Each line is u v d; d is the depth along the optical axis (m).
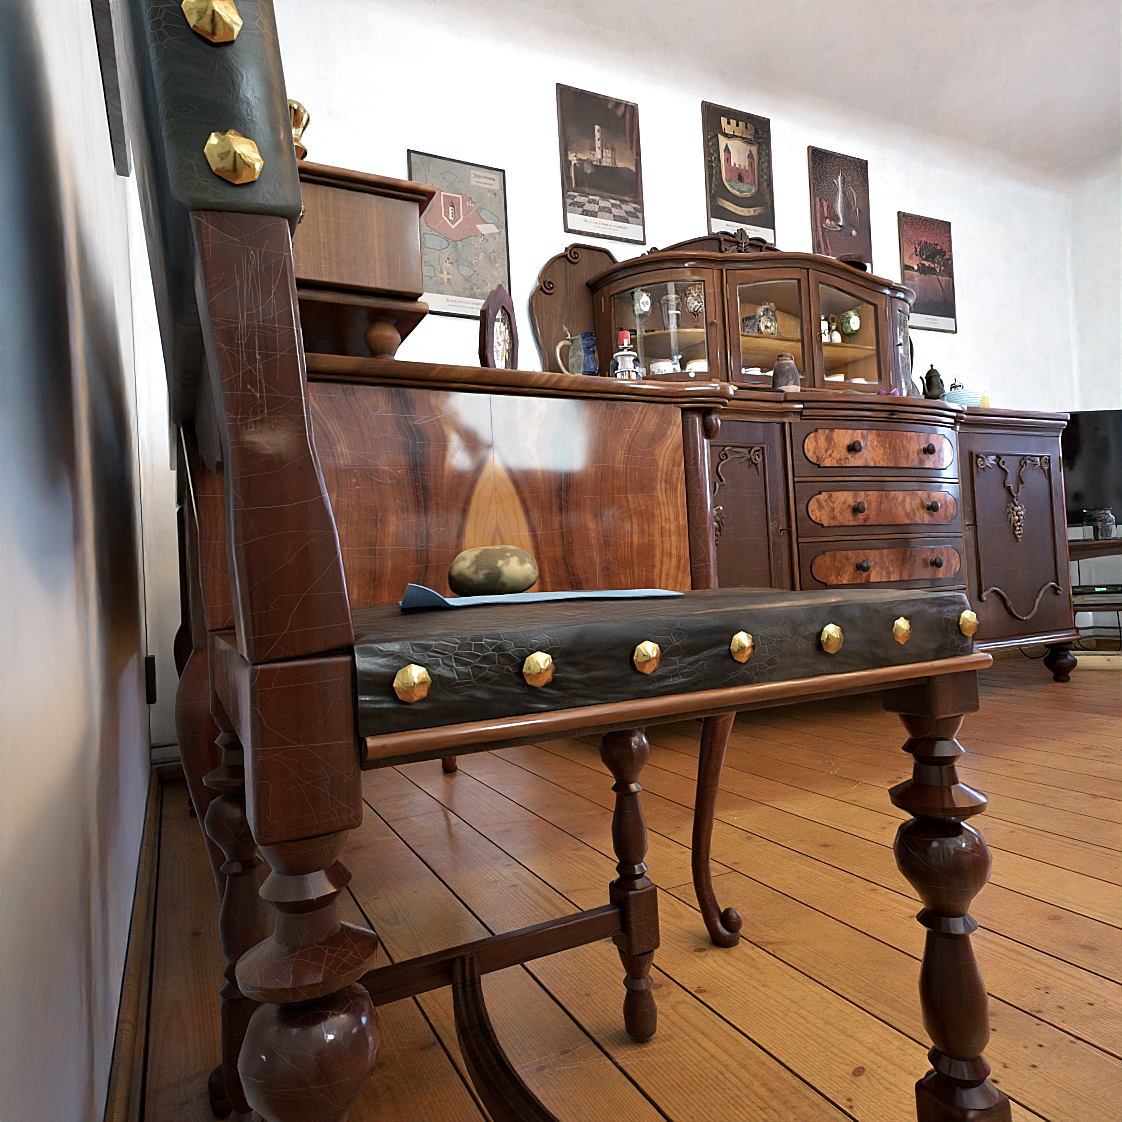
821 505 2.447
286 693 0.315
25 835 0.383
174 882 1.407
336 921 0.332
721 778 1.893
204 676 0.761
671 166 3.082
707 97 3.155
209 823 0.664
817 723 2.500
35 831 0.410
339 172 0.821
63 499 0.569
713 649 0.406
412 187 0.856
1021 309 4.026
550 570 0.953
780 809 1.624
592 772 2.019
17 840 0.365
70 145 0.762
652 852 1.413
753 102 3.235
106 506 0.959
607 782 1.912
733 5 2.720
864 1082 0.765
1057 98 3.400
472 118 2.711
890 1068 0.784
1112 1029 0.834
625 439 1.010
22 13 0.512
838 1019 0.870
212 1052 0.876
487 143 2.732
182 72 0.307
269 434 0.318
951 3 2.784
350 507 0.848
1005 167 3.929
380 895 1.287
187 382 0.550
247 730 0.322
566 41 2.828
